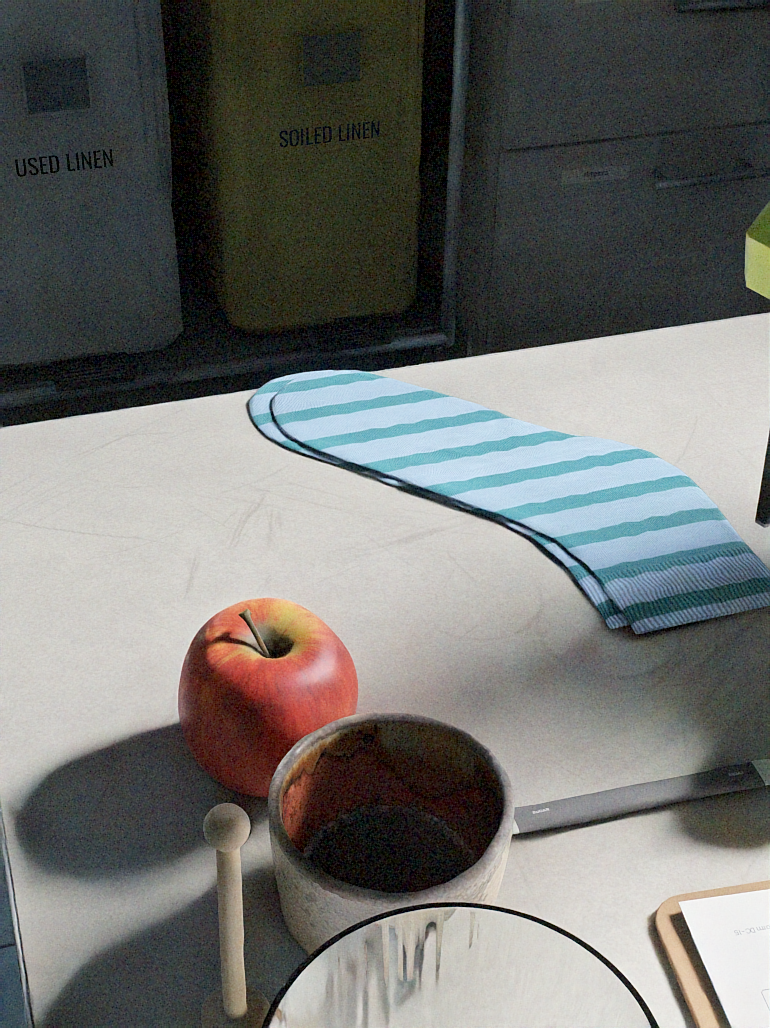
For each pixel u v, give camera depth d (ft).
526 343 6.759
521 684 1.930
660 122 6.301
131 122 5.971
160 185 6.182
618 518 2.195
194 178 6.936
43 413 6.949
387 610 2.043
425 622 2.025
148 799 1.762
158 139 6.083
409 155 6.445
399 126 6.339
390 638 1.997
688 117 6.328
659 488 2.257
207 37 6.132
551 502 2.224
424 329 6.876
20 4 5.589
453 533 2.183
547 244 6.485
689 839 1.727
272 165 6.259
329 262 6.606
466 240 6.776
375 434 2.361
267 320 6.685
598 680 1.939
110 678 1.926
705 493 2.266
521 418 2.432
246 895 1.652
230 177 6.315
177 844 1.708
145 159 6.076
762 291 1.489
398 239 6.648
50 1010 1.530
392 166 6.430
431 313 7.001
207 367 6.582
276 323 6.709
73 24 5.685
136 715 1.873
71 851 1.697
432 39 6.764
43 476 2.280
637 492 2.248
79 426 2.391
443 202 6.995
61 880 1.664
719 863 1.699
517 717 1.882
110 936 1.605
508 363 2.569
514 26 5.851
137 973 1.568
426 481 2.260
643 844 1.720
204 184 6.699
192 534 2.171
